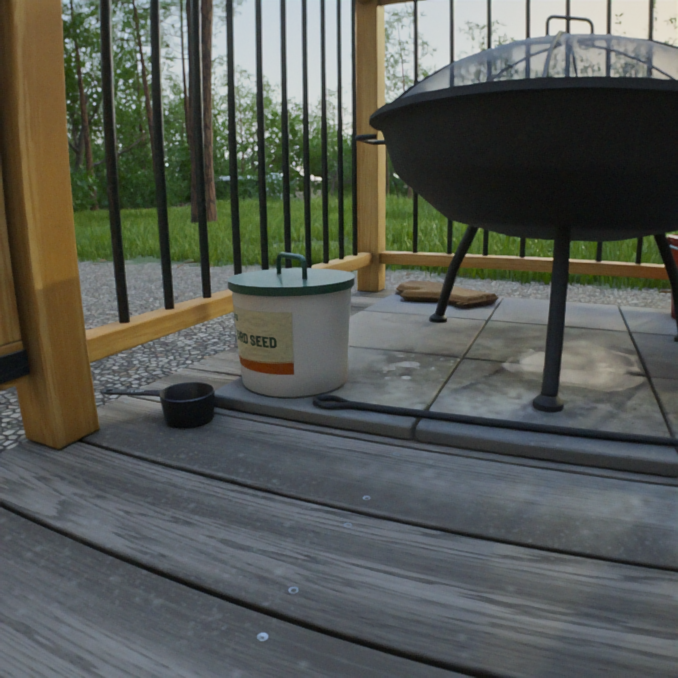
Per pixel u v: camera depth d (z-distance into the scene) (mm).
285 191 1116
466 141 652
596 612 348
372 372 823
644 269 1324
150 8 701
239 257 974
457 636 336
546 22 791
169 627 344
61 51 542
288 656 322
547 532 447
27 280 551
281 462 585
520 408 672
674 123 547
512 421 610
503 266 1471
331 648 329
